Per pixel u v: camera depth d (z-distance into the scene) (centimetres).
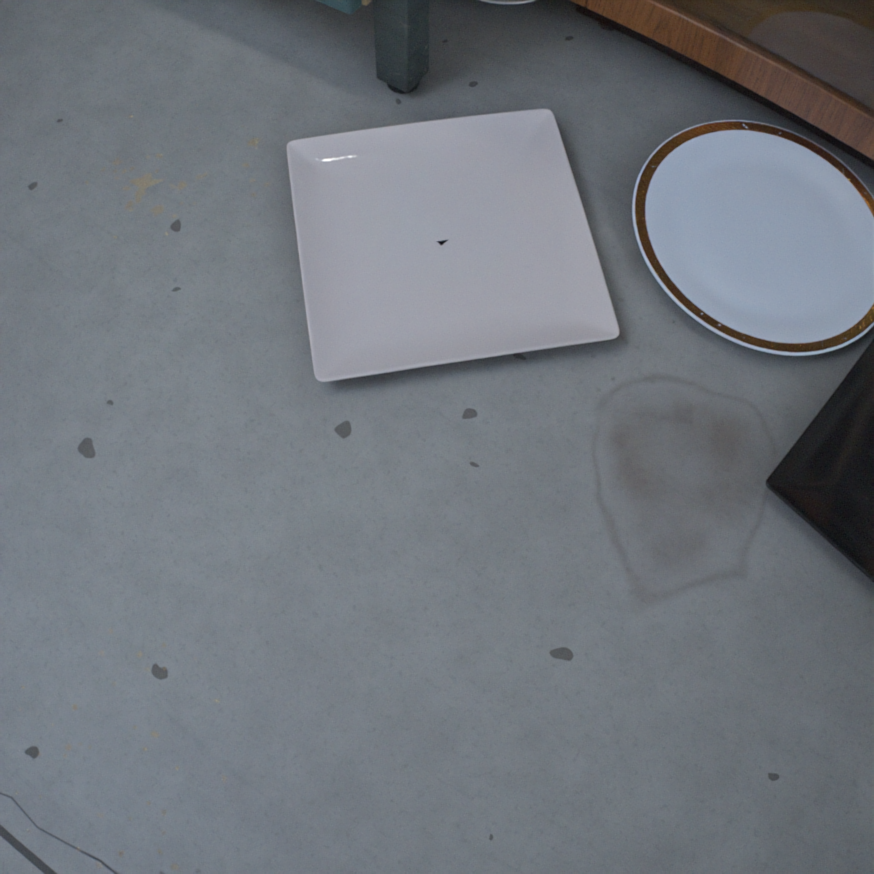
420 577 77.7
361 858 69.1
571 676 74.7
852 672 74.6
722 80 97.8
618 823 70.2
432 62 98.4
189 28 100.7
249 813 70.3
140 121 95.4
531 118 93.0
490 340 84.1
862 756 71.8
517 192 90.9
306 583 77.4
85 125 95.4
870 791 70.7
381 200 90.4
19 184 92.5
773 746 72.4
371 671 74.8
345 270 87.3
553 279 87.2
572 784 71.5
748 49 85.9
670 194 90.8
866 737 72.4
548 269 87.6
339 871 68.7
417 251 88.2
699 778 71.5
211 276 88.1
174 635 75.5
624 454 81.8
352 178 91.3
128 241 89.6
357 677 74.6
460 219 89.6
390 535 79.0
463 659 75.2
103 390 83.6
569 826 70.2
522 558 78.4
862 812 70.0
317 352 82.6
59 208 91.2
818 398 84.1
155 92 97.0
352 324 85.2
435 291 86.6
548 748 72.5
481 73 97.9
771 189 91.8
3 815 69.2
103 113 96.0
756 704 73.7
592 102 96.6
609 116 95.9
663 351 85.6
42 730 72.1
